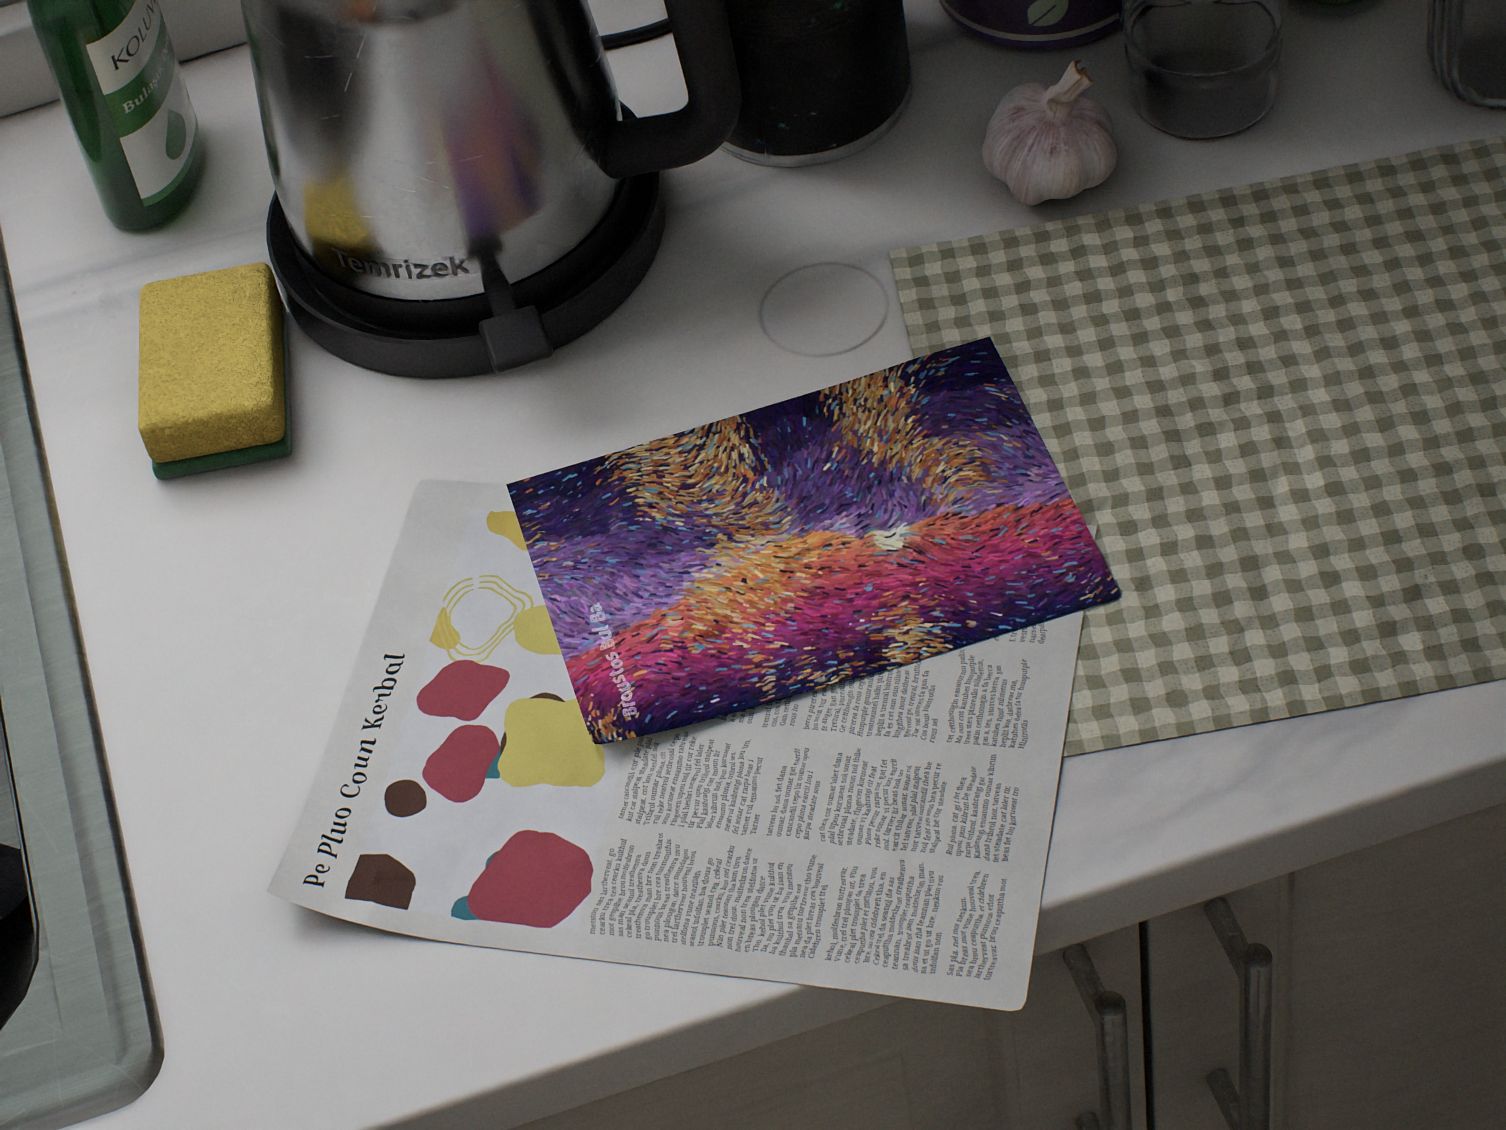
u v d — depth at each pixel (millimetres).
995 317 1249
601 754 1133
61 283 1364
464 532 1220
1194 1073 1247
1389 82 1303
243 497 1255
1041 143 1264
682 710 1137
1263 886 1160
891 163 1323
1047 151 1263
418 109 1193
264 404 1244
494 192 1225
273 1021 1080
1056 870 1066
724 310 1280
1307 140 1288
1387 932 1210
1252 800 1071
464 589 1200
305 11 1173
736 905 1078
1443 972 1244
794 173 1329
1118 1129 1172
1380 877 1184
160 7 1428
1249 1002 1133
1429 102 1291
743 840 1096
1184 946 1175
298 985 1088
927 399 1224
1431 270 1225
